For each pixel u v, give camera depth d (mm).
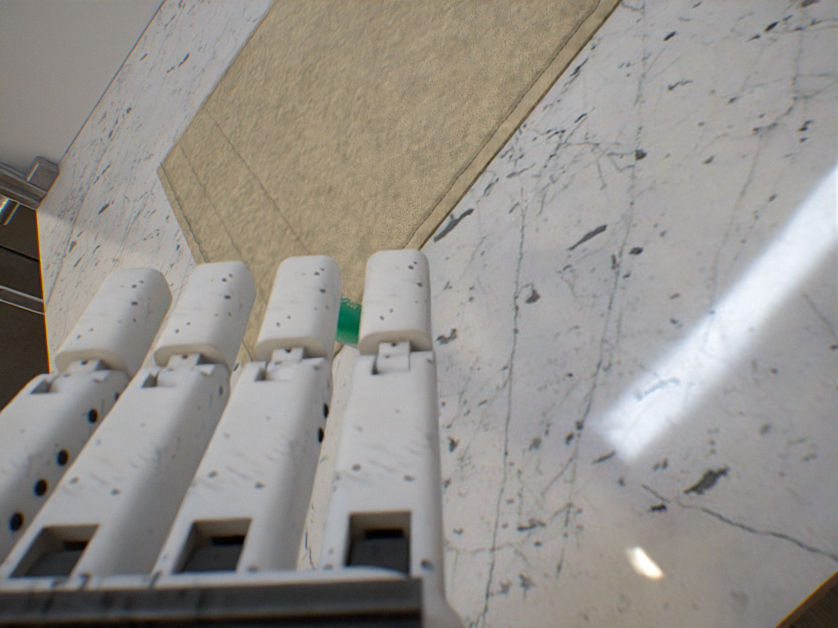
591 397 211
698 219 209
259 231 391
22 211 892
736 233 199
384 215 316
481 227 272
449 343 261
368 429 89
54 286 622
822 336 173
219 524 76
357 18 408
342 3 430
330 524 74
